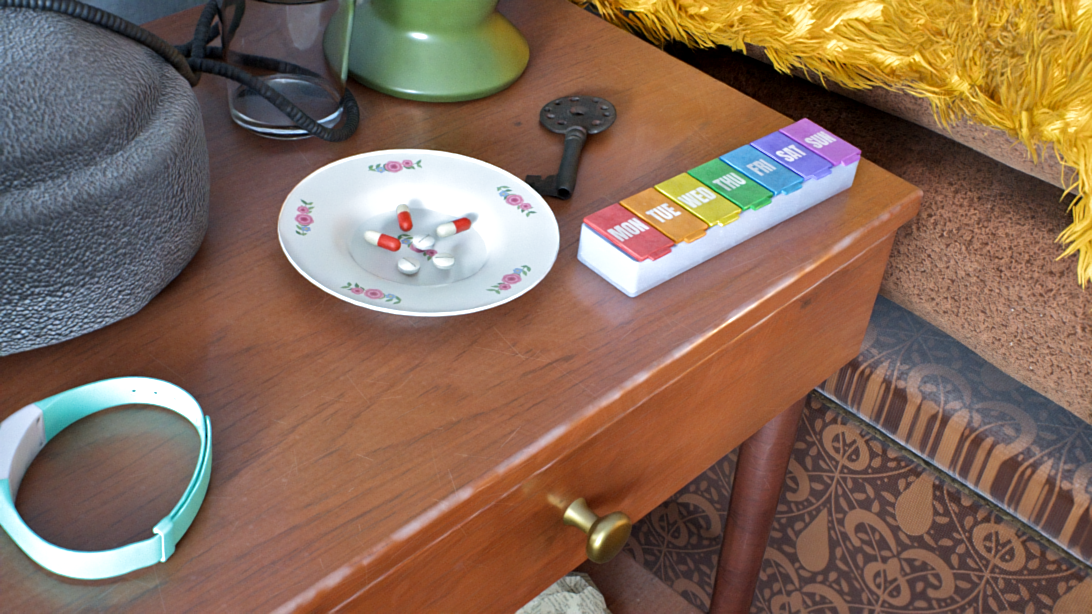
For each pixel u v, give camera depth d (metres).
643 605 1.088
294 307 0.707
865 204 0.839
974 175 0.986
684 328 0.730
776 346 0.816
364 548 0.594
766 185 0.795
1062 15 0.821
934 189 0.988
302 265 0.703
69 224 0.624
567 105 0.872
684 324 0.733
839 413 1.078
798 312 0.815
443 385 0.676
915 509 1.057
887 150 1.012
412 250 0.743
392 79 0.862
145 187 0.648
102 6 0.945
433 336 0.703
